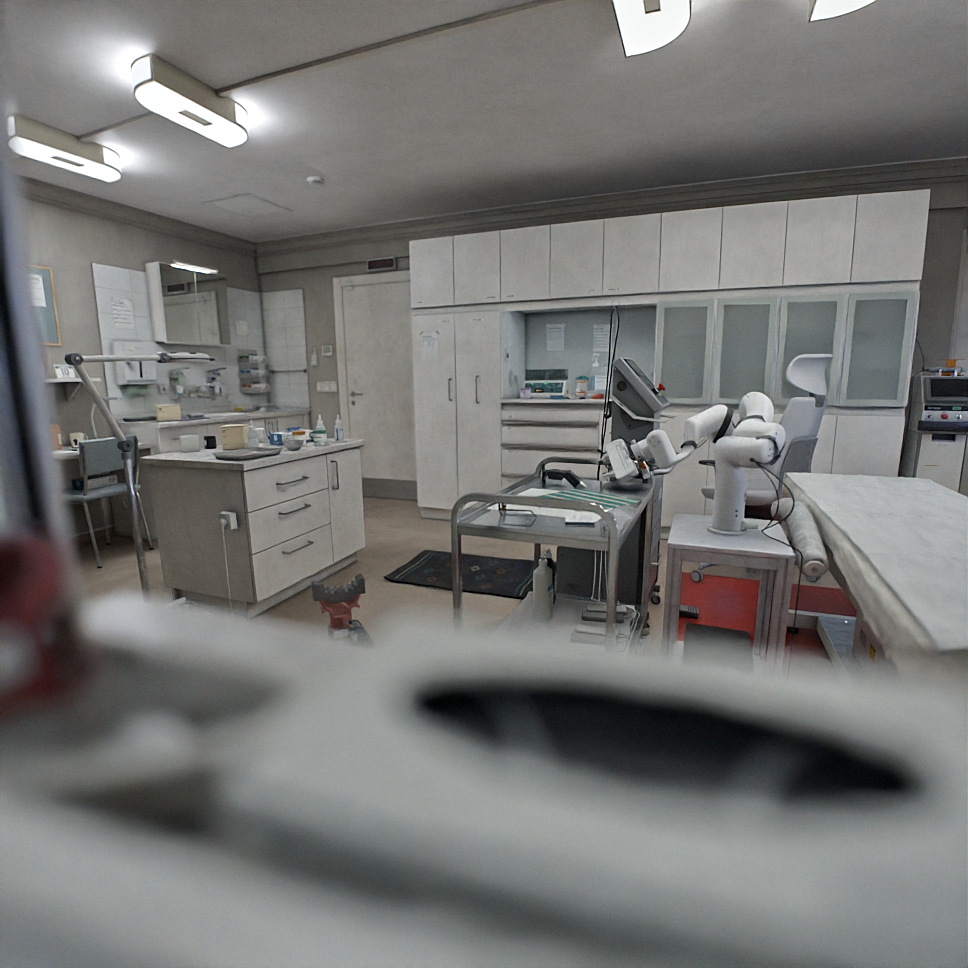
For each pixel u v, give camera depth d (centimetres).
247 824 12.0
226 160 327.9
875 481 228.5
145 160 322.5
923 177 336.7
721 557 160.5
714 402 355.3
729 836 10.5
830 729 15.7
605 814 11.2
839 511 180.4
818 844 10.2
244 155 321.6
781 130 294.1
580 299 377.5
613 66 233.6
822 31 205.4
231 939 9.1
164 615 37.0
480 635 19.3
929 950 8.1
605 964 9.7
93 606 38.5
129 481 230.6
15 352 32.9
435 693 18.2
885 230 304.1
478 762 12.8
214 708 22.2
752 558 157.2
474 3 192.0
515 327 428.8
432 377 426.3
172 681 22.9
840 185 354.5
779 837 10.4
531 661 17.4
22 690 17.8
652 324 417.8
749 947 8.7
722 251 337.2
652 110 273.7
